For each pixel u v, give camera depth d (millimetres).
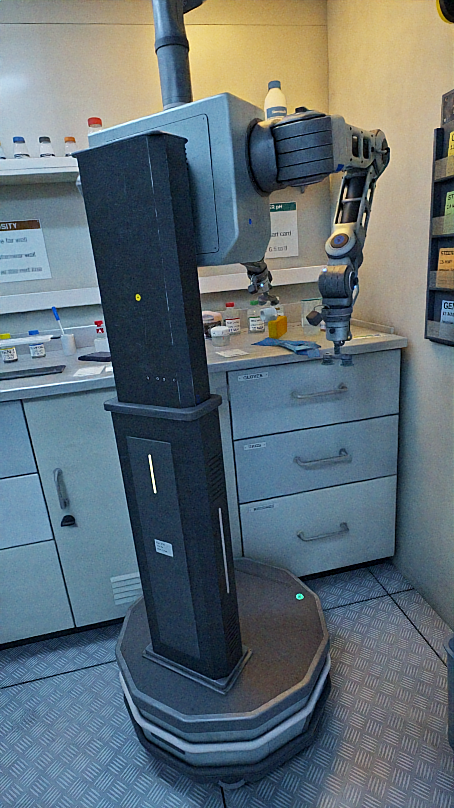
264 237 899
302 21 1629
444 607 1469
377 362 1442
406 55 1256
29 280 1679
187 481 877
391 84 1339
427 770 1069
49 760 1166
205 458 873
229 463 1432
